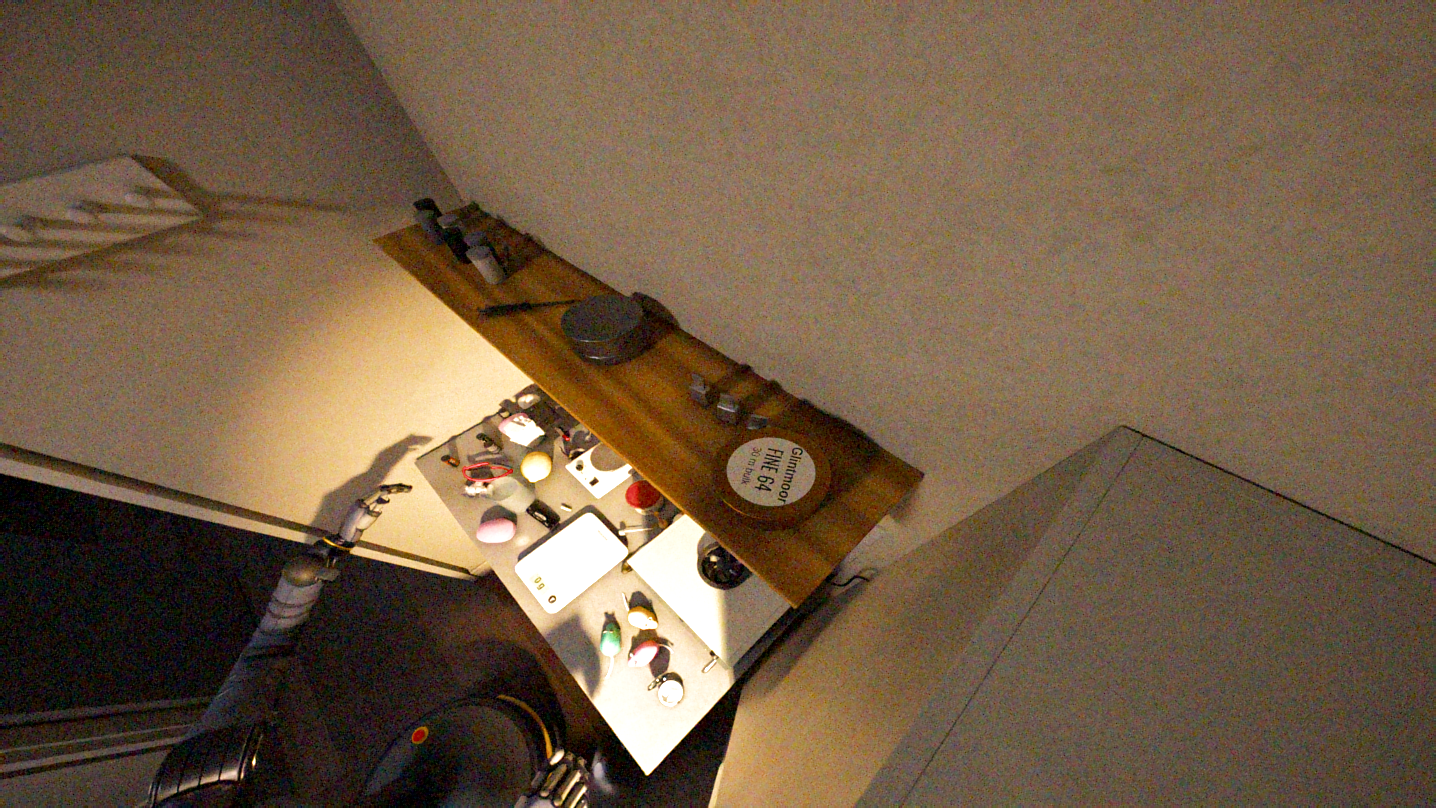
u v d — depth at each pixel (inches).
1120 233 7.03
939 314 10.55
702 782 52.23
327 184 27.01
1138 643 6.68
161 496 32.07
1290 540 7.53
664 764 53.49
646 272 19.97
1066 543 7.69
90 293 23.44
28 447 25.64
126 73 19.94
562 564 36.37
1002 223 8.13
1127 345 8.14
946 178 8.25
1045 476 11.13
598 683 31.38
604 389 19.38
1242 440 7.95
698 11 9.29
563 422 44.63
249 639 63.37
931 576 12.89
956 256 9.21
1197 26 5.15
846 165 9.46
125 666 48.36
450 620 65.48
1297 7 4.63
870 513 15.02
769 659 47.53
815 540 14.51
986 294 9.35
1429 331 5.57
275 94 23.29
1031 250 8.12
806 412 17.97
